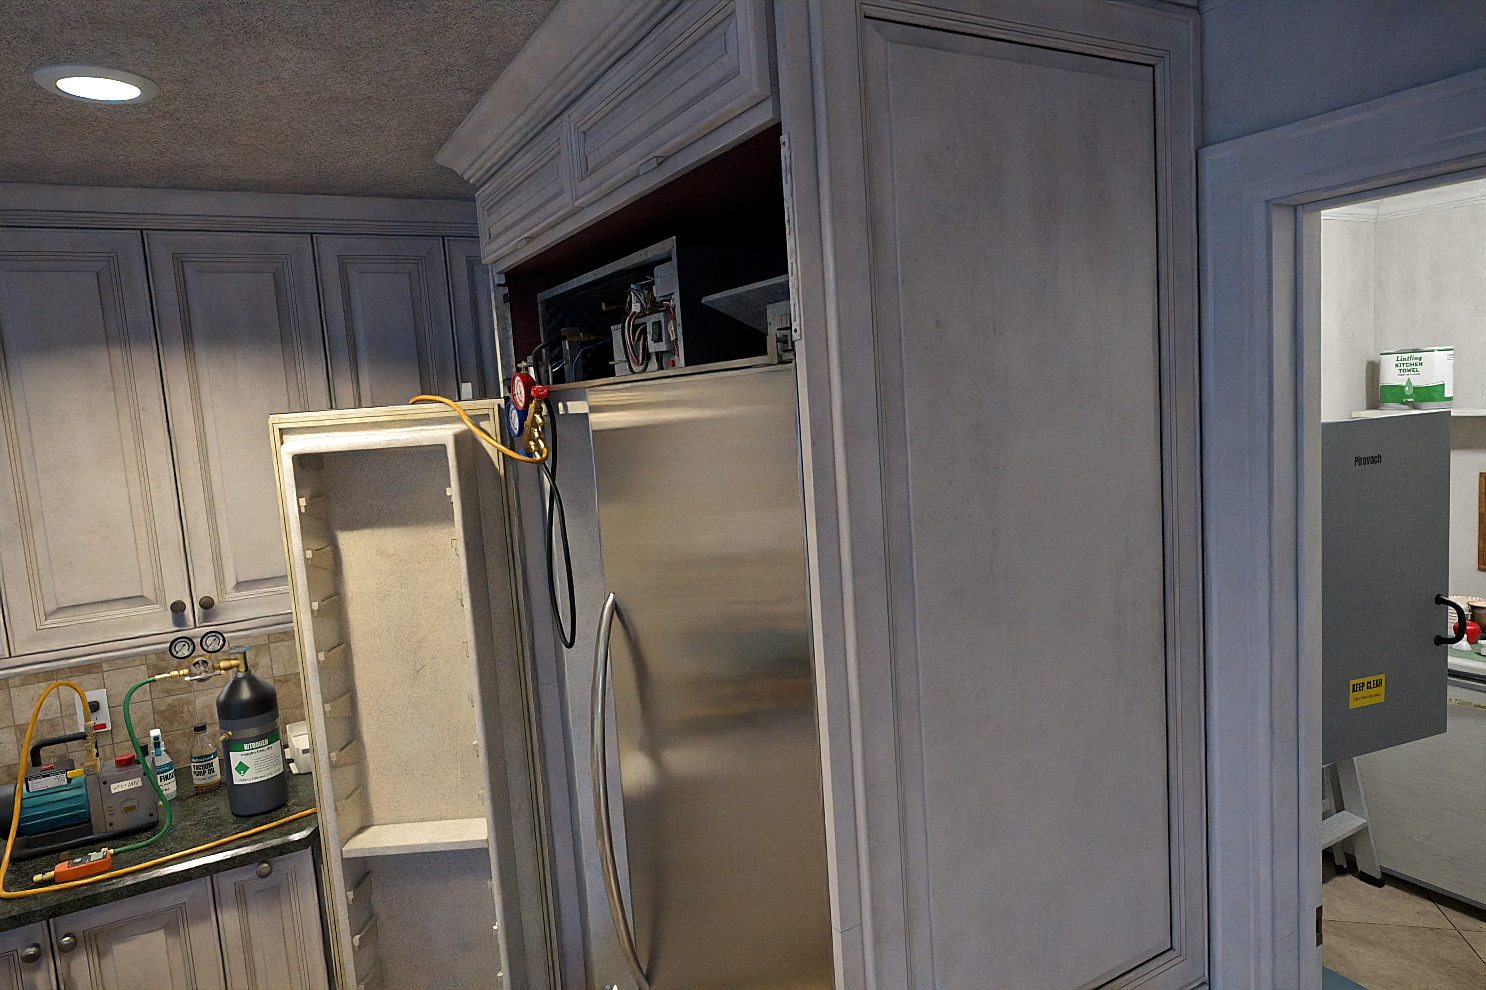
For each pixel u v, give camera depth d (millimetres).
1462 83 1057
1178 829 1411
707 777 1392
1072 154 1209
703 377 1254
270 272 2372
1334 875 3313
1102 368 1262
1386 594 1614
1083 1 1204
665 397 1367
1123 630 1316
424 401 2582
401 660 2119
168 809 2171
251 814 2256
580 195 1520
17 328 2125
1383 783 3194
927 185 1093
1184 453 1364
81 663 2228
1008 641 1205
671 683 1469
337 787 2056
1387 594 1615
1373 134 1146
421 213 2514
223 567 2369
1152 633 1348
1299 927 1422
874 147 1064
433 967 2201
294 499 1963
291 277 2395
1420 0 1103
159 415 2273
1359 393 3638
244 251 2339
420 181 2305
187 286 2292
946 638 1151
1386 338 3627
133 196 2184
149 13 1288
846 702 1095
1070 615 1260
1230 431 1351
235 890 2119
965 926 1198
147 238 2236
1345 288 3545
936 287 1110
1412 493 1616
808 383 1041
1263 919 1400
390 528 2086
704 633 1344
